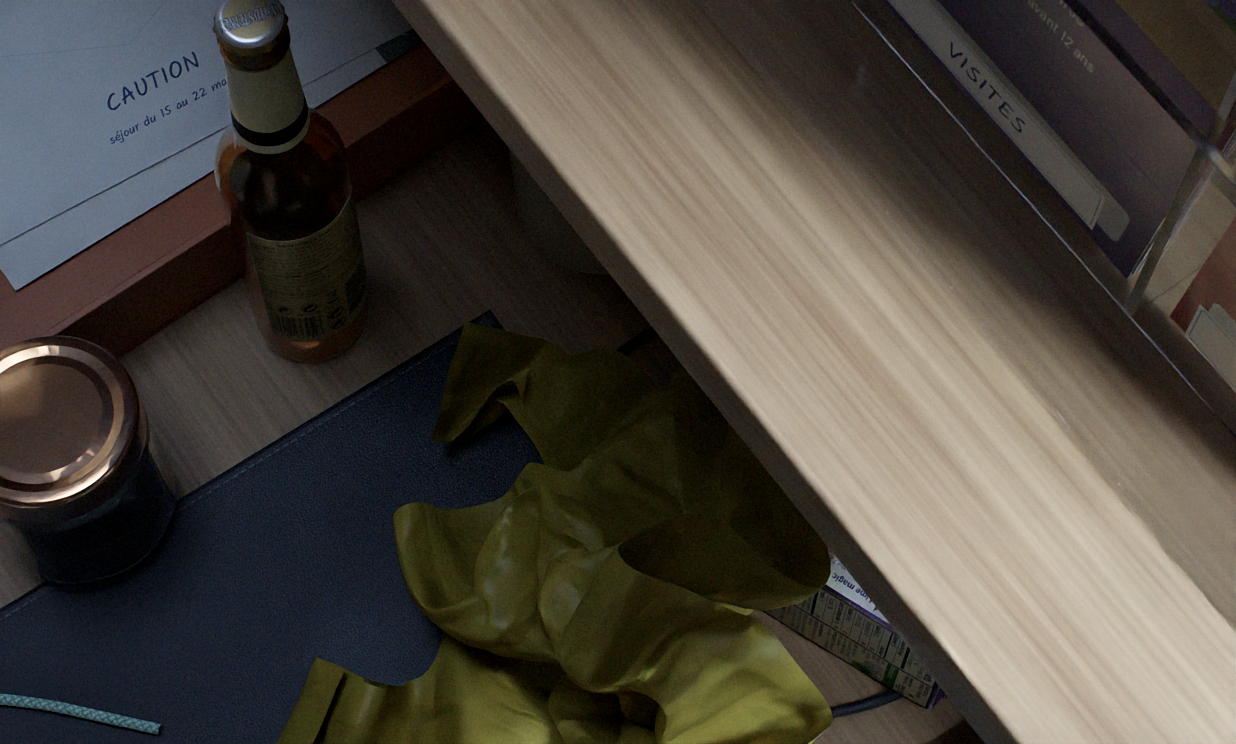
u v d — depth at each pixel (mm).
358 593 1015
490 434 1043
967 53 585
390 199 1090
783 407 587
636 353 1063
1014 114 582
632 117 617
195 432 1046
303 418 1049
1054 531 575
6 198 1080
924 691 980
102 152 1090
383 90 1107
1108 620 567
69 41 1112
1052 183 585
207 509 1029
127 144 1092
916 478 580
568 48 625
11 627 1008
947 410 587
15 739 989
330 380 1056
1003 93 581
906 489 579
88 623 1009
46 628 1008
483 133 1104
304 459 1038
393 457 1039
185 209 1083
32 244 1073
